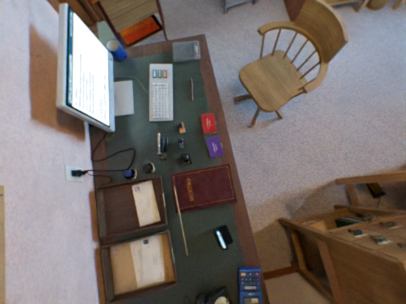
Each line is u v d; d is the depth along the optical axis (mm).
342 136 1891
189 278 952
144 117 1110
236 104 1941
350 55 2068
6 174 597
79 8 1890
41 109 788
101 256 911
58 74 720
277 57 1517
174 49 1165
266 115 1923
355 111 1944
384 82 2012
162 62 1180
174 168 1056
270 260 1666
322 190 1787
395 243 771
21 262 587
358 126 1914
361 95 1979
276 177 1805
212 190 1006
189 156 1067
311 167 1828
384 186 1802
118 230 985
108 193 1020
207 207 989
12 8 749
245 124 1902
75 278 782
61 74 719
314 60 2051
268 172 1813
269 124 1905
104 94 952
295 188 1788
